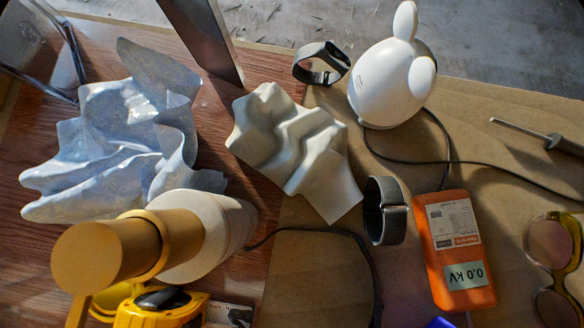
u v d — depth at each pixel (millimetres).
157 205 139
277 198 285
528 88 1262
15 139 297
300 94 304
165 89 276
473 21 1322
